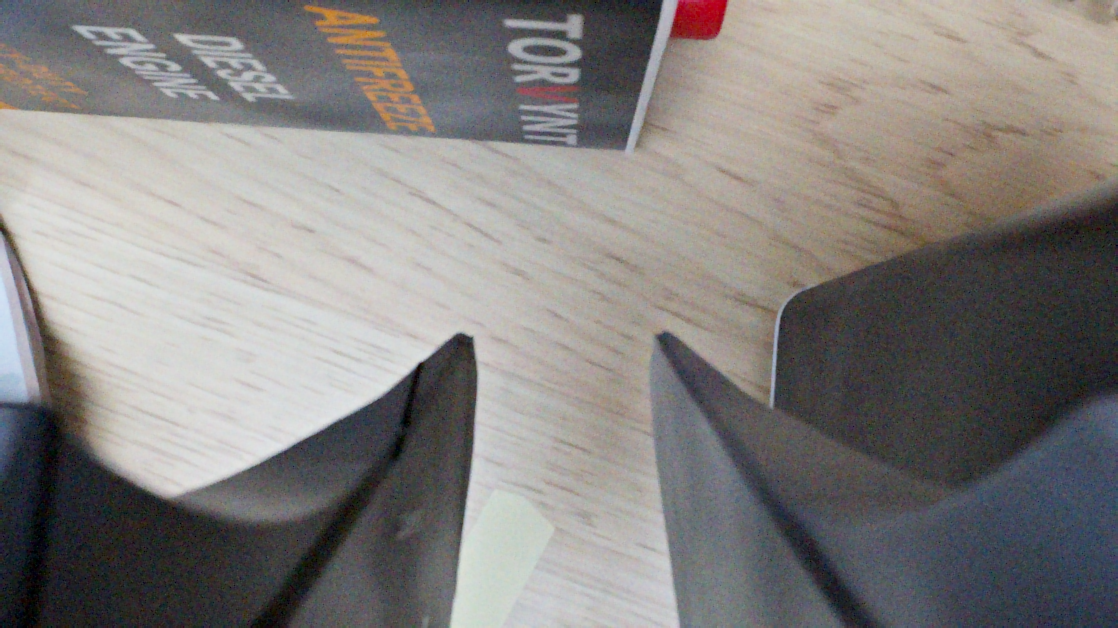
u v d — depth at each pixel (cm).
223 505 6.8
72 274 24.0
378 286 23.9
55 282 24.0
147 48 17.7
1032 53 24.3
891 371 14.0
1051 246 9.6
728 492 8.9
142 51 17.9
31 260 24.0
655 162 24.1
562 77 17.7
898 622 5.0
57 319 23.9
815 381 18.2
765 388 23.7
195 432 23.7
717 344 23.8
